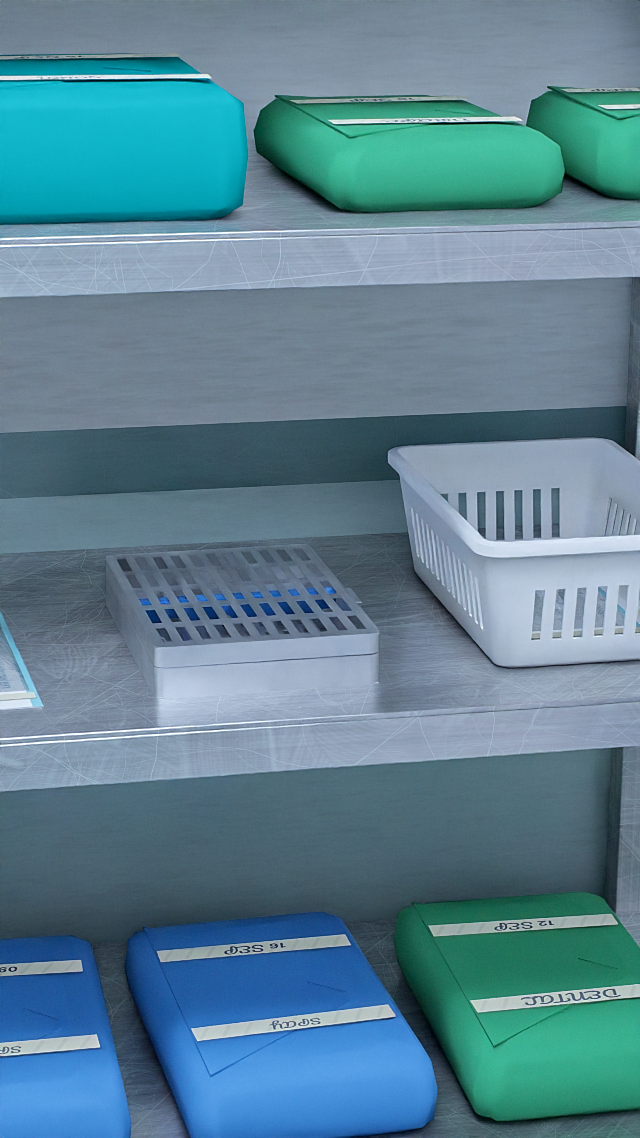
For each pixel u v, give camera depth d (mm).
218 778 2027
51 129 1501
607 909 1981
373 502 1989
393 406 1971
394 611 1806
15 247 1480
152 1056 1860
